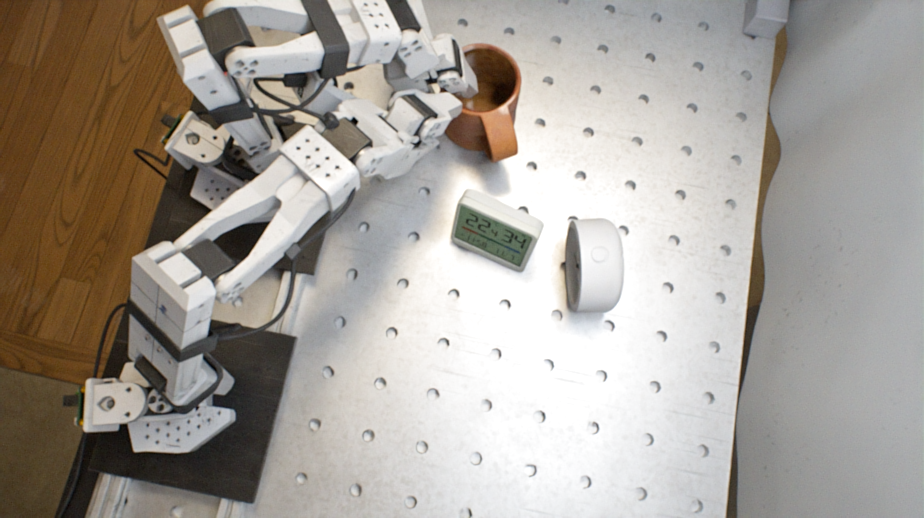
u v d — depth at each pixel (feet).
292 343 2.147
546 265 2.304
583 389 2.207
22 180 5.460
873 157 1.712
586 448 2.164
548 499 2.126
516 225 2.045
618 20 2.528
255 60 1.516
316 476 2.136
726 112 2.444
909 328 1.464
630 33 2.516
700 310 2.272
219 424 2.039
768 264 2.282
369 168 1.620
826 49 2.090
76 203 5.419
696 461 2.158
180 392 1.692
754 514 2.002
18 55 5.718
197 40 1.451
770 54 2.500
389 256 2.306
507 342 2.241
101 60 5.717
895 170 1.613
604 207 2.355
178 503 2.114
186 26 1.459
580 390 2.206
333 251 2.309
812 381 1.787
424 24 1.949
